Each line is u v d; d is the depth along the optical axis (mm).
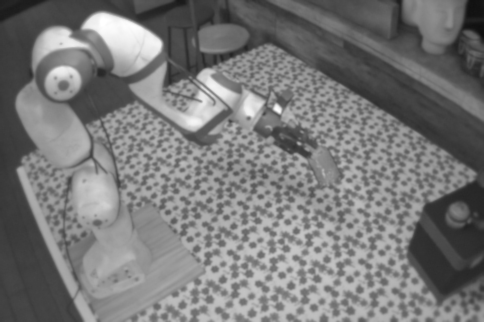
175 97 1857
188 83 1931
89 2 4892
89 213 906
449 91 1518
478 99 1419
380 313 1084
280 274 1202
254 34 2622
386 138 1592
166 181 1495
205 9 2654
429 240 1054
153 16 4368
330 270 1200
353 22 1868
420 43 1718
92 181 940
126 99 3277
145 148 1627
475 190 1078
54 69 712
